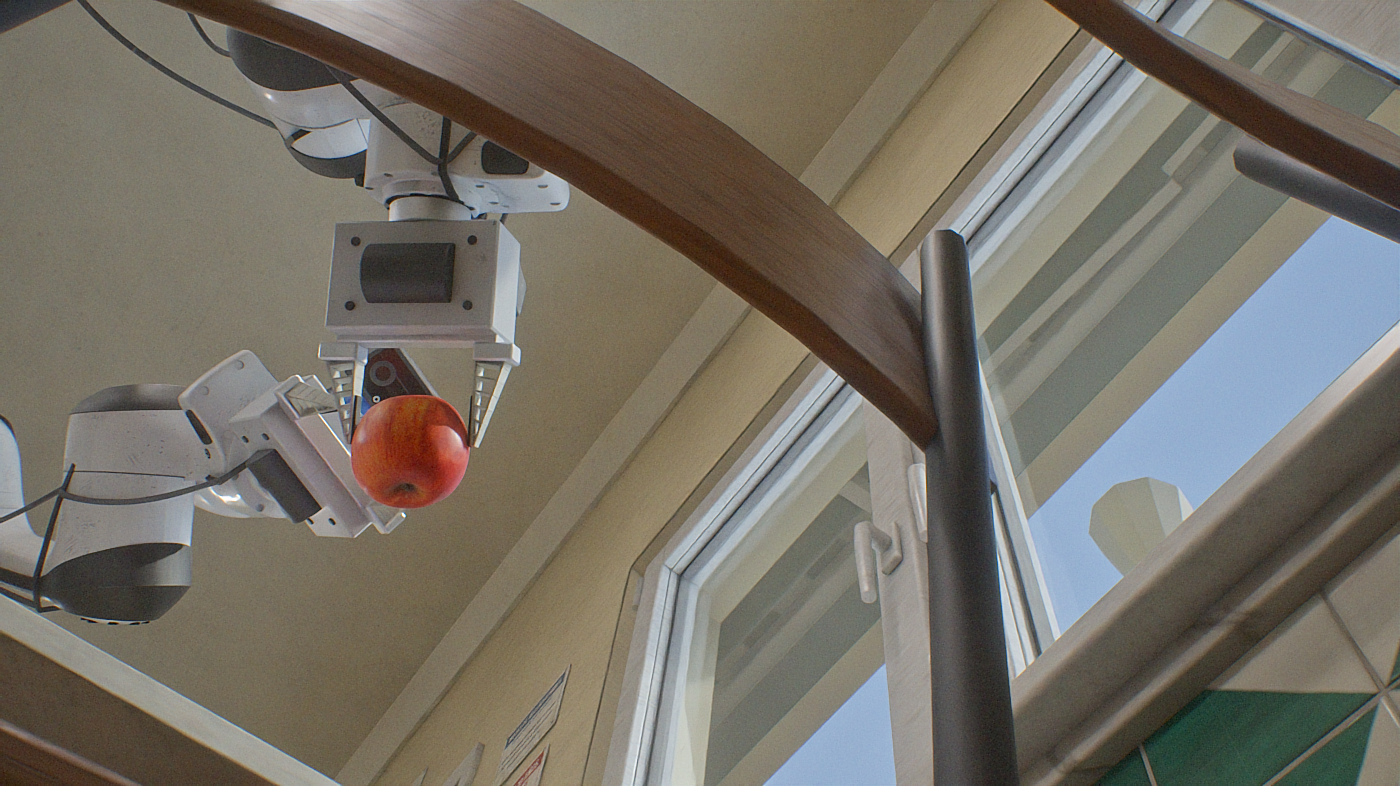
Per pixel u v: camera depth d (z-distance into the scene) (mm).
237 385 953
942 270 549
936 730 341
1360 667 685
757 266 436
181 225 2740
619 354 2791
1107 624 803
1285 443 751
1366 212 450
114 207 2734
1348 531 727
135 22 2557
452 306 791
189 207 2721
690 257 430
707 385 2572
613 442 2854
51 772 228
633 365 2800
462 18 483
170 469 971
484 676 2827
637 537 2328
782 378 2092
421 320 792
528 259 2712
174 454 974
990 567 389
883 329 487
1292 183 505
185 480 982
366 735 3321
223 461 945
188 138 2654
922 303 544
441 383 2857
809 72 2496
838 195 2506
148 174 2695
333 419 898
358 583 3112
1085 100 1740
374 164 808
